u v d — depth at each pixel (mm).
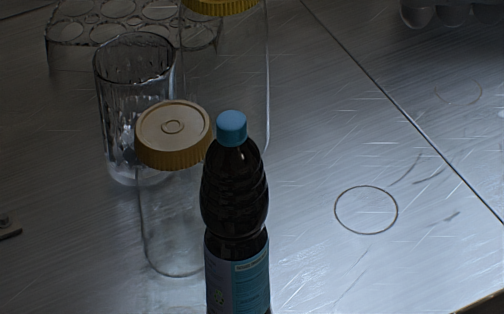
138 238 991
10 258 978
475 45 1209
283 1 1300
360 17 1265
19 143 1108
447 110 1119
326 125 1108
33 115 1144
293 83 1168
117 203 1029
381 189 1027
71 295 939
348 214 1003
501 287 924
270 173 1053
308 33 1243
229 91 1162
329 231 987
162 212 1017
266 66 1195
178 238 988
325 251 967
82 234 998
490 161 1053
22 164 1081
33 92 1177
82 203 1032
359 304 916
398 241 972
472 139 1080
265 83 1170
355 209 1008
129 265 964
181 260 966
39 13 1303
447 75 1167
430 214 998
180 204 1024
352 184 1036
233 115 807
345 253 964
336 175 1047
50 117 1140
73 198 1038
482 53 1196
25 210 1027
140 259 969
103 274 957
